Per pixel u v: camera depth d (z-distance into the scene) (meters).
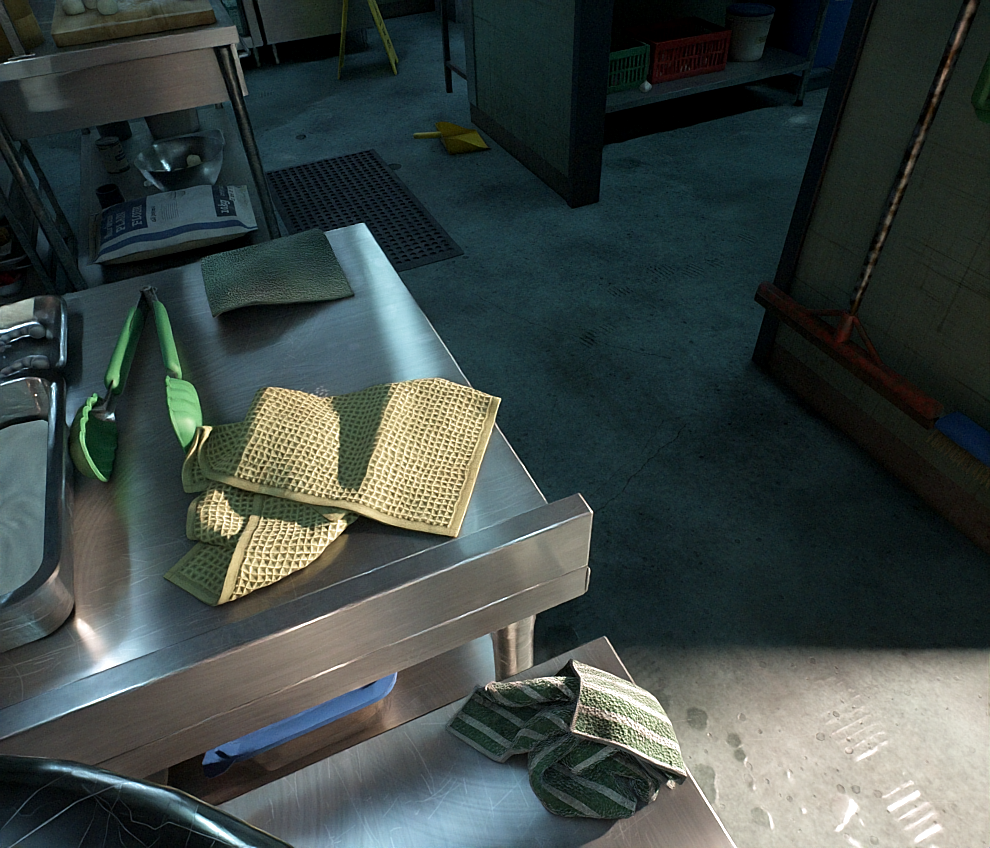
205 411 0.653
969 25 1.127
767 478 1.668
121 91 1.773
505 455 0.589
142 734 0.419
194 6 1.763
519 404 1.911
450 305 2.286
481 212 2.756
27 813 0.164
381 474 0.564
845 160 1.508
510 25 2.770
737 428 1.797
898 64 1.331
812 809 1.143
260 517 0.546
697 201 2.724
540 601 0.510
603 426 1.830
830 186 1.566
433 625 0.473
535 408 1.896
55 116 1.751
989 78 1.081
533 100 2.783
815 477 1.662
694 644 1.367
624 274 2.365
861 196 1.498
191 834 0.160
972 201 1.280
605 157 3.075
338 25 4.310
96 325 0.770
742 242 2.477
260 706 0.450
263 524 0.538
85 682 0.394
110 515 0.564
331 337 0.729
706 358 2.012
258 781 0.743
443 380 0.644
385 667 0.482
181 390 0.596
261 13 4.109
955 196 1.307
